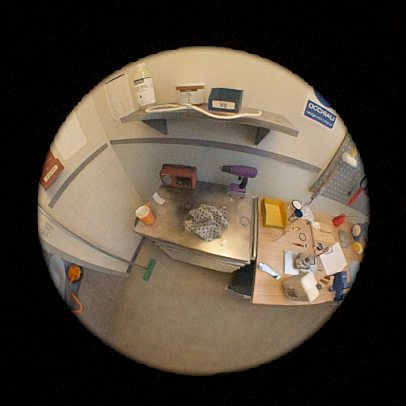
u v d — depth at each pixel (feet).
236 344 2.879
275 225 2.253
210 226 1.961
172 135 2.088
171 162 2.664
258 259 2.009
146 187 3.744
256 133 1.698
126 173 3.369
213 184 2.839
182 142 2.158
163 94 1.446
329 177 1.626
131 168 3.130
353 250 1.845
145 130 2.075
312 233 2.249
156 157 2.628
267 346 2.644
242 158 2.159
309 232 2.267
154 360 2.328
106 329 2.790
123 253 3.892
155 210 2.418
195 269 4.565
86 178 2.109
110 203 3.026
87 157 1.975
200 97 1.230
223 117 1.060
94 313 3.093
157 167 2.893
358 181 1.288
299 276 1.411
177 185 2.653
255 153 1.980
